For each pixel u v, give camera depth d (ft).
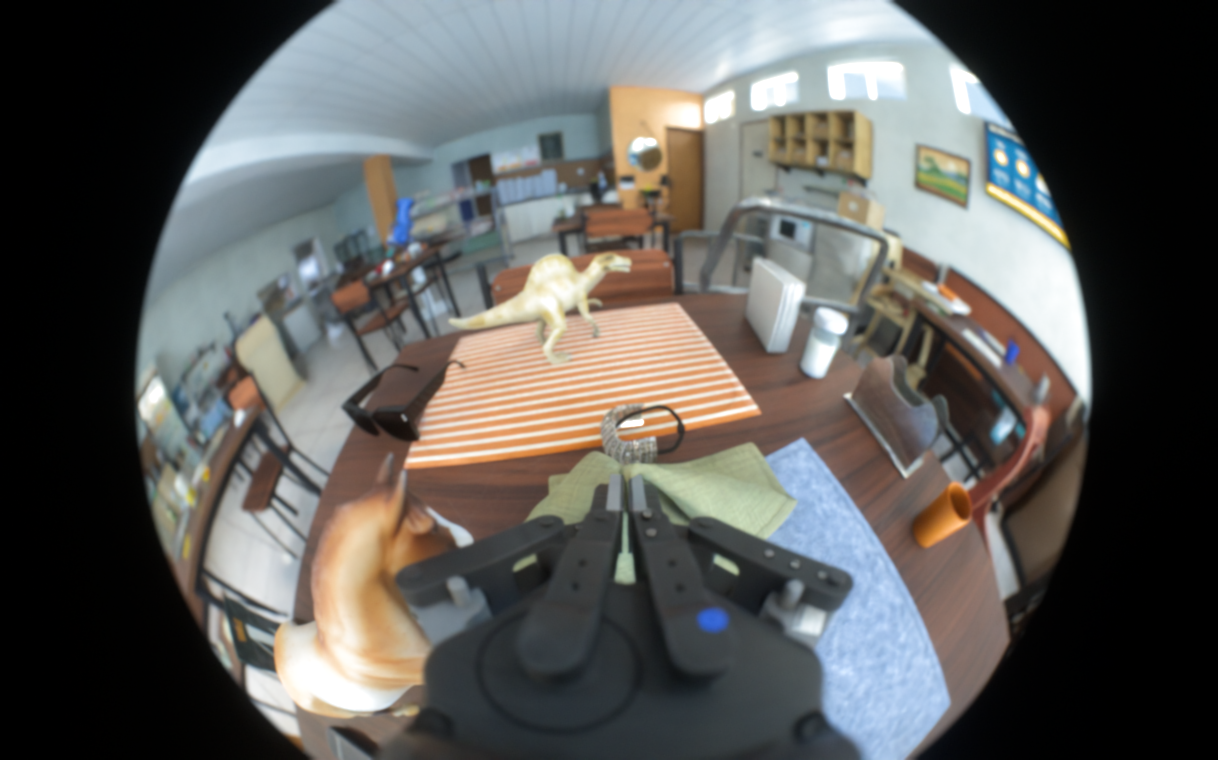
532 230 16.754
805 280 6.279
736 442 0.812
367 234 14.315
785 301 0.983
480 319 0.864
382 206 8.662
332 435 4.204
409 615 0.181
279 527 2.191
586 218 4.464
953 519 0.276
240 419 1.090
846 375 1.000
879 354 5.048
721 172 10.769
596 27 3.110
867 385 0.771
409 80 3.167
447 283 7.072
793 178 6.672
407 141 8.525
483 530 0.642
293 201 5.692
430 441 0.882
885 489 0.571
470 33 2.131
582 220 4.476
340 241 12.940
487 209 19.299
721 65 5.083
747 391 0.980
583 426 0.904
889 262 4.209
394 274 4.511
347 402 0.819
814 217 1.338
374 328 4.739
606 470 0.518
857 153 3.292
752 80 5.371
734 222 1.586
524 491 0.737
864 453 0.691
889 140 2.397
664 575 0.180
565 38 3.596
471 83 5.227
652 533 0.261
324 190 7.759
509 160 14.331
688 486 0.436
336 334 9.697
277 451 1.583
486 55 3.586
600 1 1.815
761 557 0.204
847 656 0.257
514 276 1.706
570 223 4.967
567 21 2.647
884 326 5.171
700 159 11.813
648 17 2.557
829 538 0.512
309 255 12.621
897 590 0.321
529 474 0.781
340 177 7.710
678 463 0.778
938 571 0.285
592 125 13.609
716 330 1.325
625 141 10.638
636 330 1.348
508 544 0.234
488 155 16.049
